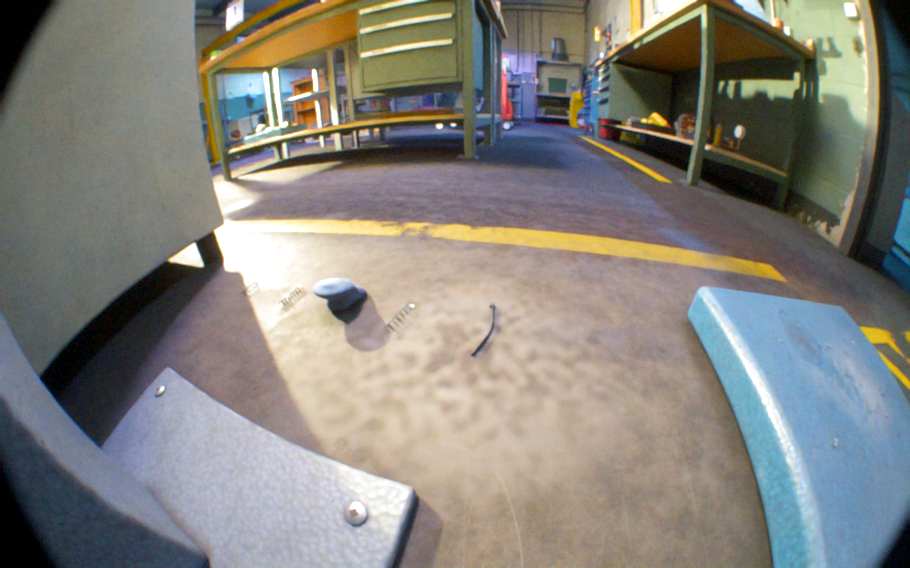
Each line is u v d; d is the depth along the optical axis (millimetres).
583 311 316
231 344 265
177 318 298
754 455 130
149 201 275
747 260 429
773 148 940
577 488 156
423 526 139
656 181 1003
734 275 379
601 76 2449
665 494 139
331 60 1596
